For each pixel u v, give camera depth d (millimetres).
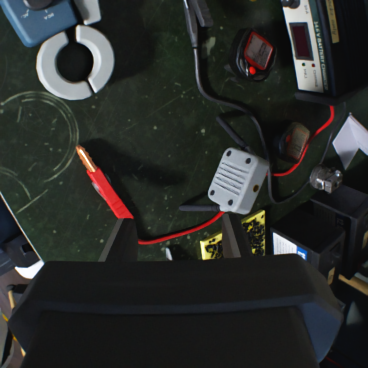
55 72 214
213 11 287
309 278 93
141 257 342
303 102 401
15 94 222
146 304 88
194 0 251
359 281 706
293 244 410
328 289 101
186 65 293
